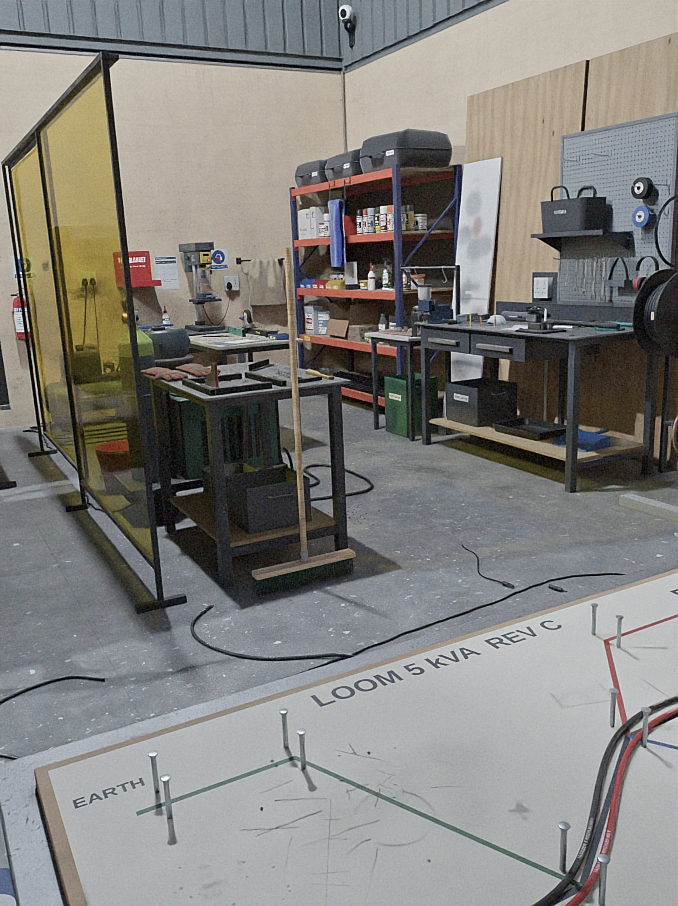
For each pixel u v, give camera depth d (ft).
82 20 21.215
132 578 11.277
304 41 24.268
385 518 13.373
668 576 3.206
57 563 11.968
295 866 1.764
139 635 9.540
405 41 22.076
